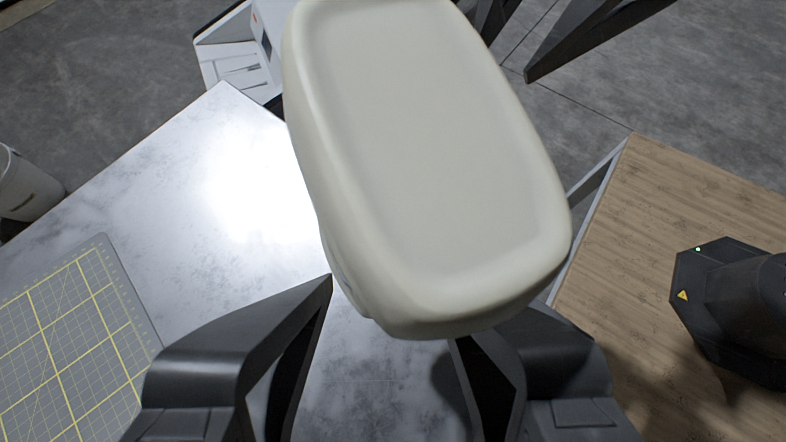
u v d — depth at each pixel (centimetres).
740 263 43.1
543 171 5.2
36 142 134.9
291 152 38.1
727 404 41.0
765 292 38.7
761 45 147.7
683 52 147.1
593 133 129.8
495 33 13.0
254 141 38.9
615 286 47.4
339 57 5.3
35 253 33.6
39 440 26.5
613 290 47.2
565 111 134.8
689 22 155.3
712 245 48.7
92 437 26.5
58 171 128.6
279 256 32.8
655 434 39.9
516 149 5.4
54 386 28.1
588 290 47.3
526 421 6.6
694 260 47.8
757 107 133.1
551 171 5.2
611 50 148.8
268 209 35.0
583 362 6.7
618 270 48.4
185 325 30.2
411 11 5.9
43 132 137.0
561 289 47.5
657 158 56.3
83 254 33.1
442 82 5.5
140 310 30.6
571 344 7.1
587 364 6.7
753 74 140.6
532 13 160.8
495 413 9.3
